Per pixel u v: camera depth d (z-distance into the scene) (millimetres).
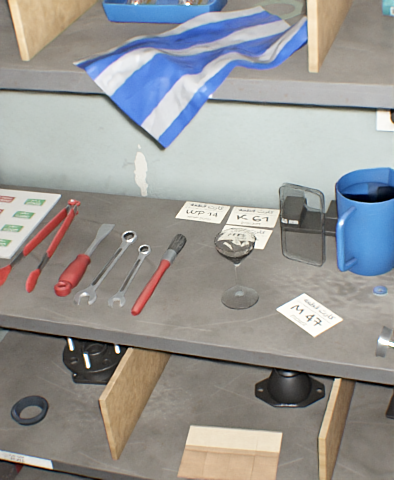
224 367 1818
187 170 1668
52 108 1684
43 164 1772
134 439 1675
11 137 1758
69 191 1771
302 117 1524
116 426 1610
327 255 1503
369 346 1302
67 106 1670
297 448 1617
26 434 1714
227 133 1592
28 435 1711
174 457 1628
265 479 1559
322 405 1701
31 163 1781
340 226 1346
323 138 1535
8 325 1467
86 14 1311
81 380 1813
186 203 1687
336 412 1517
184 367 1830
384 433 1627
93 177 1750
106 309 1437
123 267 1532
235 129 1581
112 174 1731
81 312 1437
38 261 1573
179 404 1741
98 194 1750
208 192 1682
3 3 1392
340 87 1027
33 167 1785
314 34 1028
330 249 1516
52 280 1520
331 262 1485
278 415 1691
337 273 1458
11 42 1243
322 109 1503
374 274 1438
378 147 1512
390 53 1082
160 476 1594
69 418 1739
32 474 2096
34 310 1454
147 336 1376
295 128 1541
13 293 1499
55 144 1732
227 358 1348
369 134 1503
